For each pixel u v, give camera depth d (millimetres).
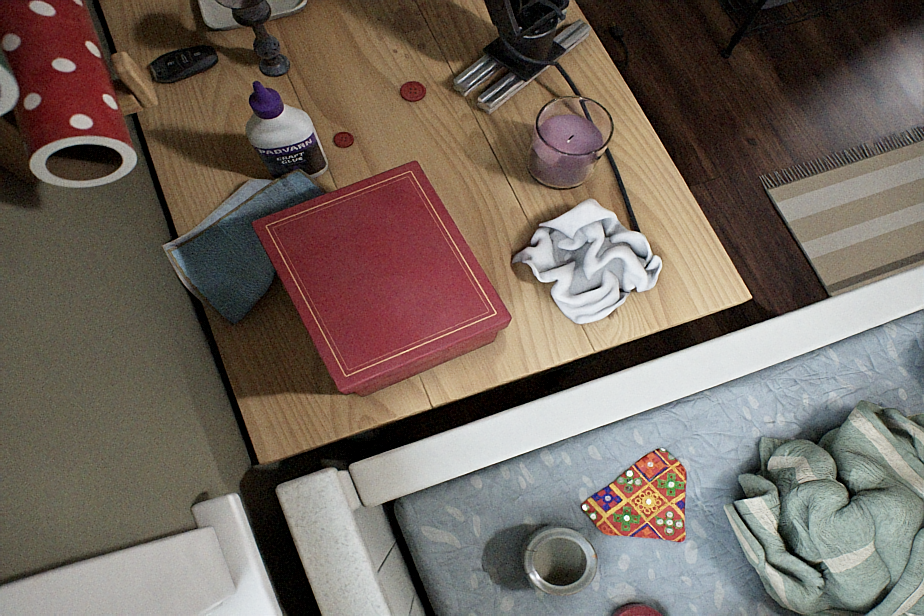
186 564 395
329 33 787
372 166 740
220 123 752
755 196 1569
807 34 1701
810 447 819
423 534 853
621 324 695
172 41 782
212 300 680
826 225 1545
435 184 735
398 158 743
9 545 271
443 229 581
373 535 728
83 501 338
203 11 776
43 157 320
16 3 332
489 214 727
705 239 722
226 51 779
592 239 691
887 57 1685
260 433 659
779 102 1642
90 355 418
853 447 808
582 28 770
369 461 653
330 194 588
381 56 779
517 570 842
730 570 845
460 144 749
